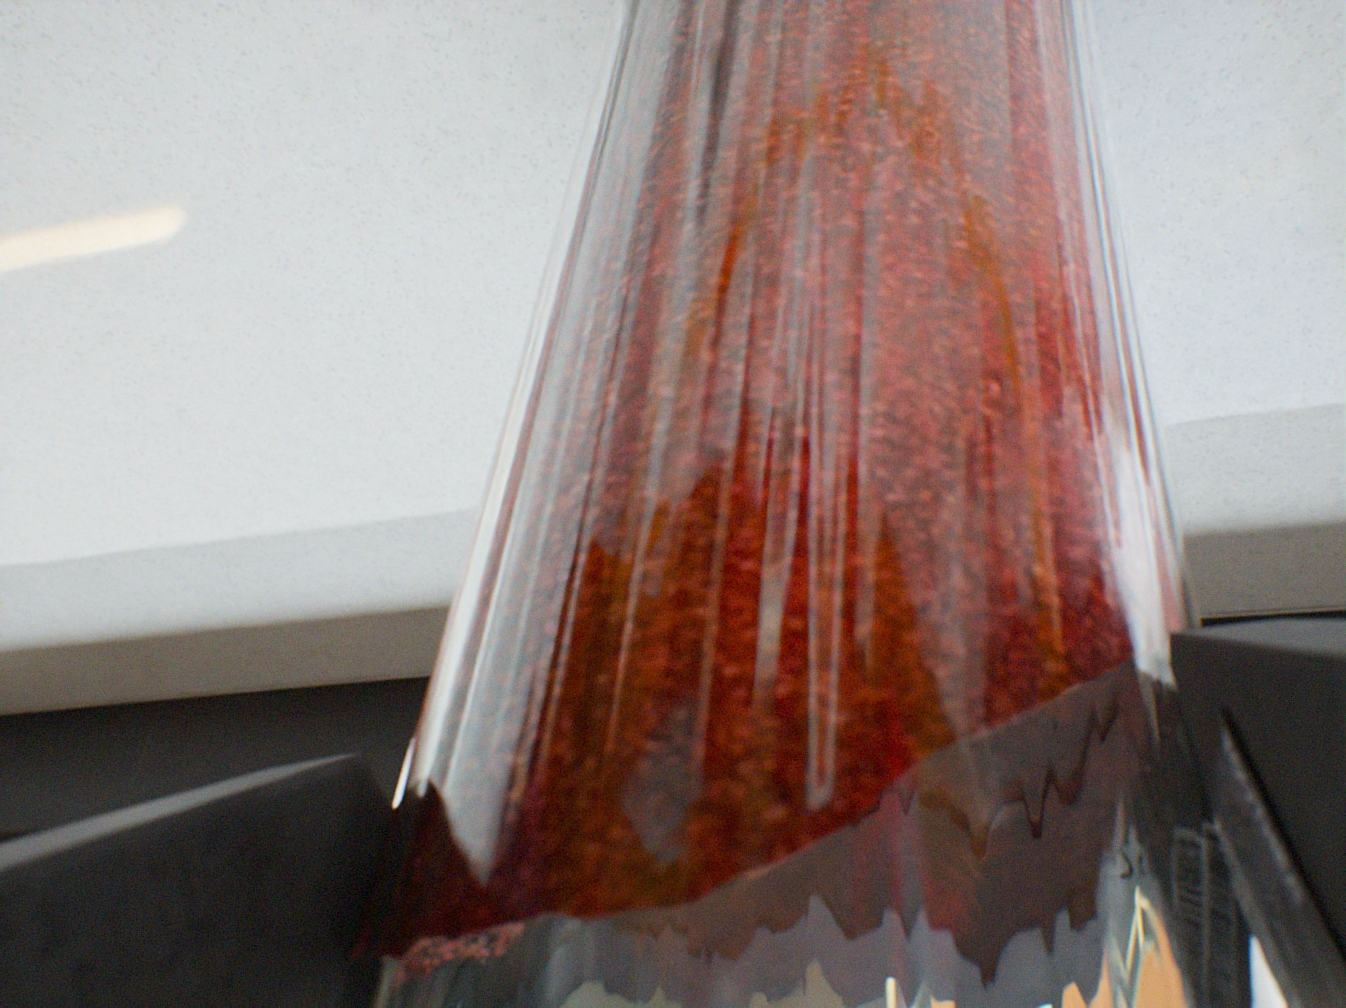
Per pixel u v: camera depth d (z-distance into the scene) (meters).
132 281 0.214
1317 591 0.247
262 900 0.068
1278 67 0.163
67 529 0.276
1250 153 0.172
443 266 0.203
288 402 0.234
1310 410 0.209
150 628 0.306
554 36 0.169
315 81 0.179
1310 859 0.058
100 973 0.055
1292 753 0.057
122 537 0.276
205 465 0.252
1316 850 0.057
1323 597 0.248
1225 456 0.219
